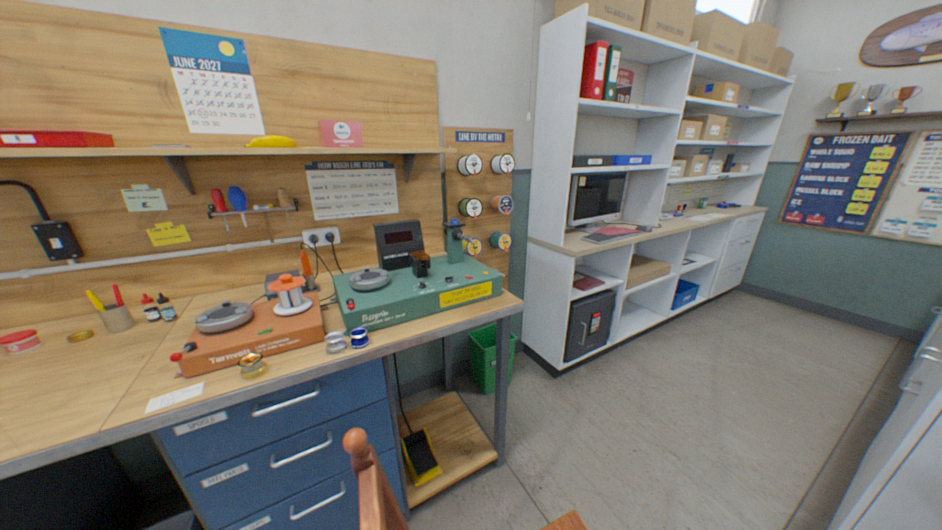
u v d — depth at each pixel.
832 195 2.444
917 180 2.088
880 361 2.047
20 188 0.833
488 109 1.488
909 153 2.092
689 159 2.133
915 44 1.978
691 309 2.715
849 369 1.976
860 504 0.831
